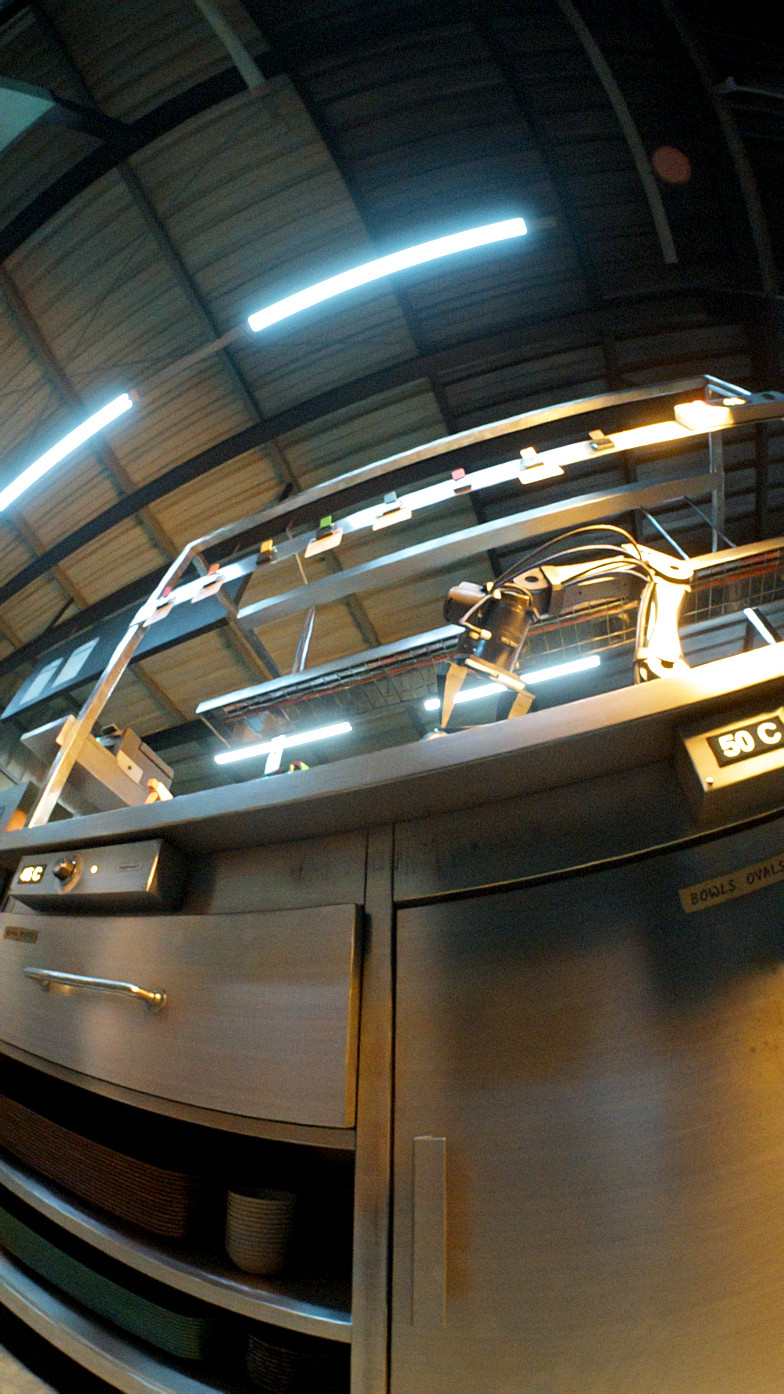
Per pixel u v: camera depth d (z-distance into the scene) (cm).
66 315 196.0
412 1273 18.1
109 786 93.4
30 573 295.1
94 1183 31.9
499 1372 11.0
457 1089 30.4
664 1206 18.2
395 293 206.7
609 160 139.8
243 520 134.4
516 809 46.0
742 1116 20.5
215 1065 35.1
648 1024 28.6
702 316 196.2
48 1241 25.7
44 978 42.7
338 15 80.3
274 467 278.0
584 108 119.1
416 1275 17.9
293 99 122.2
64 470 270.4
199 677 404.6
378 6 75.0
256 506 296.1
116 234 167.1
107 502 289.4
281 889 49.4
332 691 115.0
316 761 476.7
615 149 133.8
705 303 172.4
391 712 431.4
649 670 57.0
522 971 35.5
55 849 60.7
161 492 261.6
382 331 224.1
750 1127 19.6
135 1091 36.7
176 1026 39.0
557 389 240.4
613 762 43.3
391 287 206.4
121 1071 36.5
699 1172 19.0
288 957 41.1
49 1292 18.7
